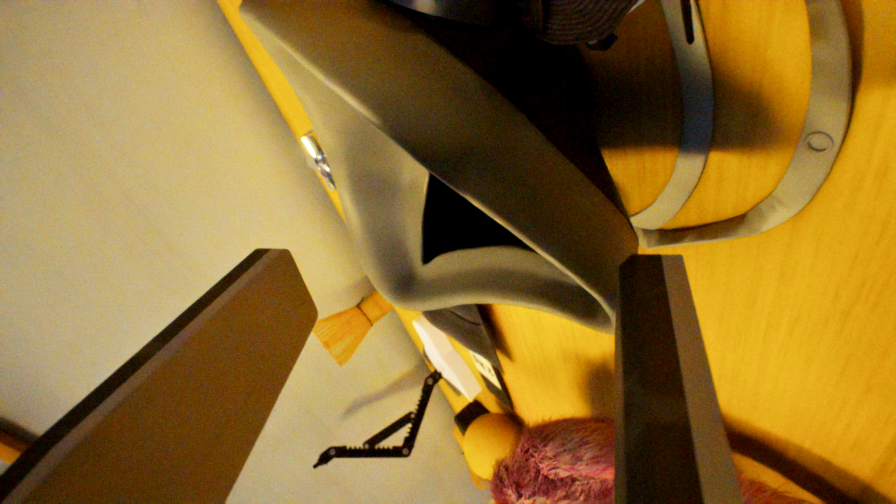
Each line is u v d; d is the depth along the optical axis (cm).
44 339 45.5
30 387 46.4
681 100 12.1
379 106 9.4
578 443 21.6
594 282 9.8
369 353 71.4
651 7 11.2
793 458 17.5
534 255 12.4
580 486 21.4
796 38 9.3
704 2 10.2
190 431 7.3
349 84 9.2
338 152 15.7
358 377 72.1
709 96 11.3
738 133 11.4
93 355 48.7
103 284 46.7
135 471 6.5
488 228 16.5
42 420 48.2
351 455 63.4
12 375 45.1
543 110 11.1
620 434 5.5
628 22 11.9
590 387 28.8
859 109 9.2
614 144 14.9
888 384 12.4
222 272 53.3
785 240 12.2
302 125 44.9
